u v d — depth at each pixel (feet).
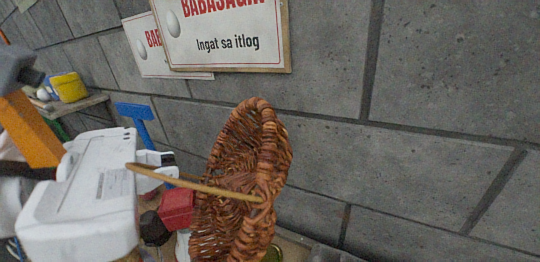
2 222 0.456
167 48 1.395
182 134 1.933
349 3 0.778
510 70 0.631
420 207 1.058
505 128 0.712
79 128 4.206
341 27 0.837
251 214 0.635
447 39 0.680
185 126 1.834
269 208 0.620
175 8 1.184
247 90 1.266
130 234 0.476
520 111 0.666
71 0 1.808
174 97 1.729
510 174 0.778
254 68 1.123
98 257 0.445
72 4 1.834
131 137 0.844
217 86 1.379
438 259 1.166
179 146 2.086
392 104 0.888
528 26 0.562
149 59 1.609
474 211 0.935
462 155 0.832
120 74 2.000
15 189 0.481
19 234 0.367
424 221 1.086
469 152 0.812
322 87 1.015
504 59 0.626
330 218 1.475
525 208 0.799
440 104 0.790
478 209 0.920
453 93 0.749
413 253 1.244
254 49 1.063
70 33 2.163
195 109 1.632
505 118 0.698
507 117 0.694
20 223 0.380
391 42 0.774
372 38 0.815
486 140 0.774
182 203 1.381
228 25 1.066
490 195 0.863
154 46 1.497
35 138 0.499
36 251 0.381
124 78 1.995
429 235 1.117
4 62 0.404
